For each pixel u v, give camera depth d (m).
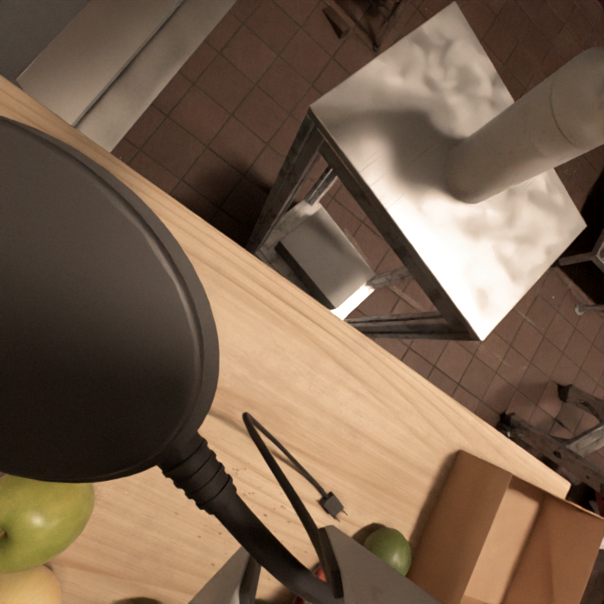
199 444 0.065
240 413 0.436
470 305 0.538
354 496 0.485
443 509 0.509
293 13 1.356
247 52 1.304
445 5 1.565
